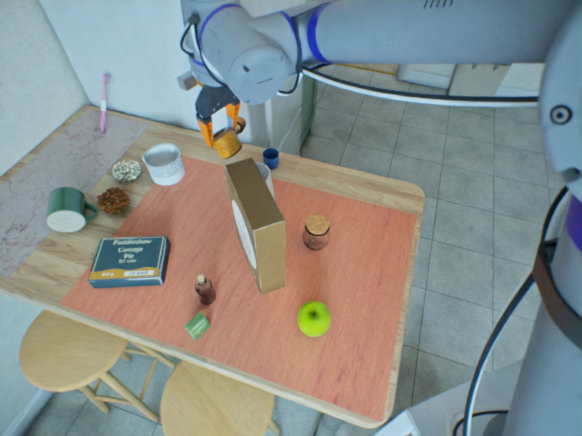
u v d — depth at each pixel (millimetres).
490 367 1686
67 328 1122
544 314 246
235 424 969
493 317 1832
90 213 1048
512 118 2807
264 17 576
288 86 1489
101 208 1028
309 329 794
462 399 776
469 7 343
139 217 1041
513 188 2366
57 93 1249
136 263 901
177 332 840
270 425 1323
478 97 367
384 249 984
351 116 2805
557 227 275
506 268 2004
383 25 437
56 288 905
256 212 710
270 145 1278
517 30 314
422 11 388
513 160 2524
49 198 982
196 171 1154
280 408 1572
